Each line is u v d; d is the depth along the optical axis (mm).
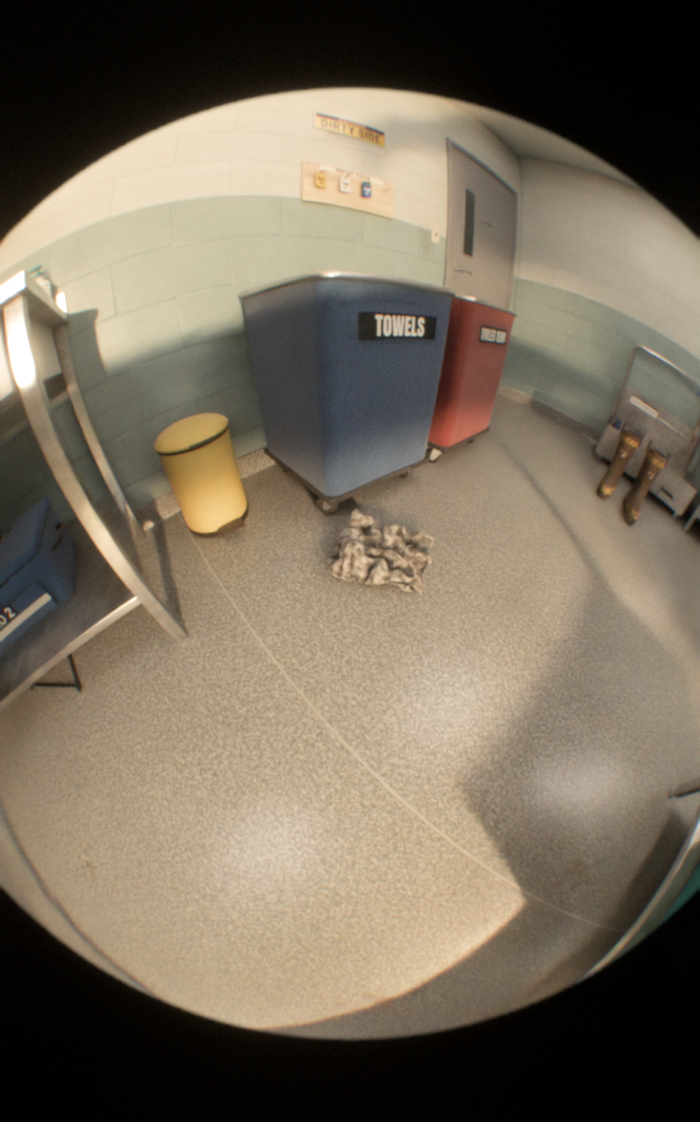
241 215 433
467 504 1103
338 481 875
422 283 526
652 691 548
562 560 915
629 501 1097
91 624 480
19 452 462
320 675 671
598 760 463
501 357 1020
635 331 951
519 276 1373
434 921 263
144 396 720
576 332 1377
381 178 464
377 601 810
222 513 924
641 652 645
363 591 832
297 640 730
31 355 152
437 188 568
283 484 1175
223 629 743
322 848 405
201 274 548
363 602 808
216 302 659
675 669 572
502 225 907
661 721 472
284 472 1208
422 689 646
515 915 227
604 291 923
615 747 472
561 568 890
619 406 1446
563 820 382
